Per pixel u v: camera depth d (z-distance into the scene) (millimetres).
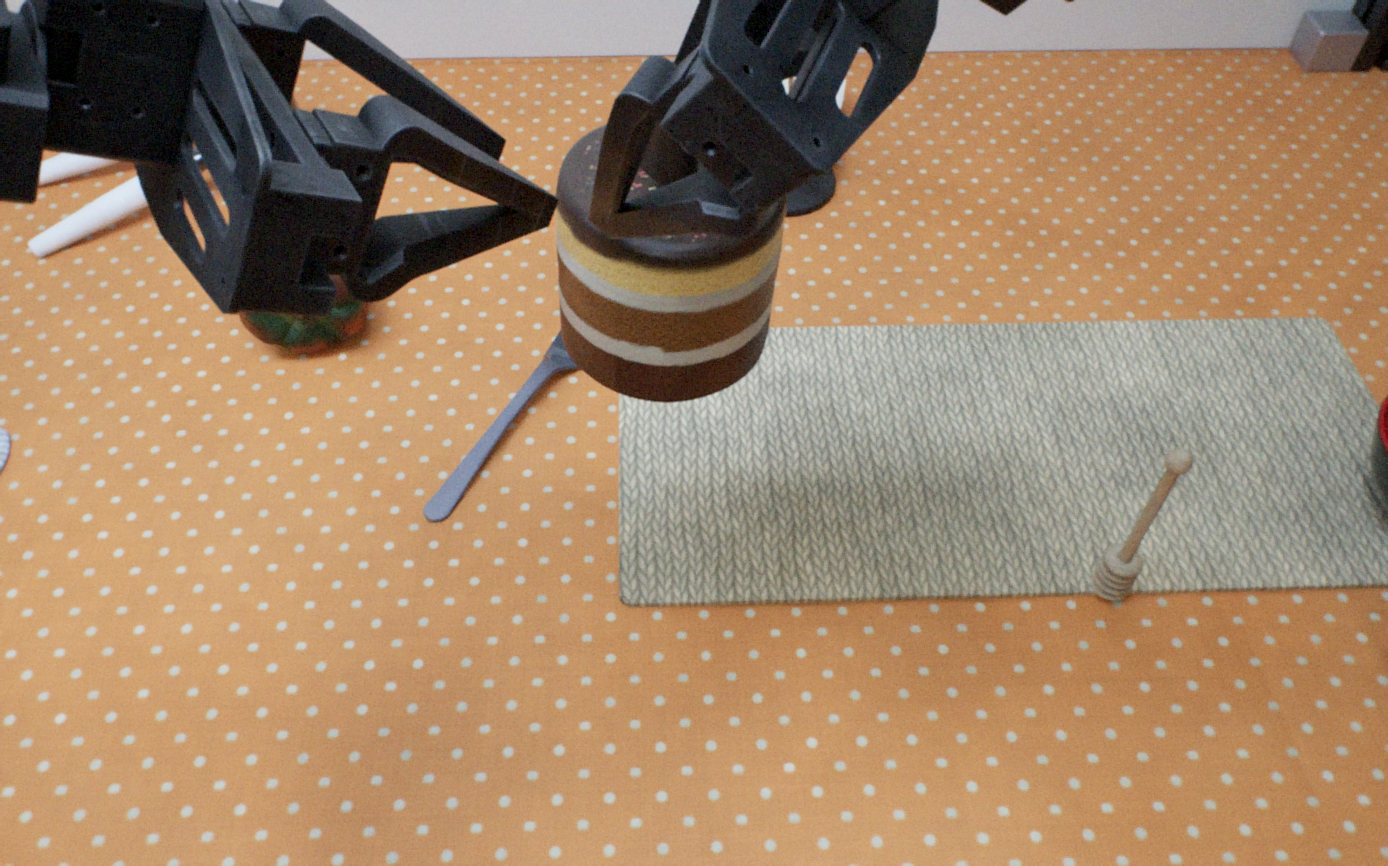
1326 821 519
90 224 769
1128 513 628
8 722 547
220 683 561
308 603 592
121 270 762
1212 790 528
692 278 384
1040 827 516
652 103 297
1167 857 507
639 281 387
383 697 557
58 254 773
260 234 255
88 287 751
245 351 713
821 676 566
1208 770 534
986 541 615
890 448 658
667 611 590
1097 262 773
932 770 534
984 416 675
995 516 626
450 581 601
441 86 910
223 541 617
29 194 263
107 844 509
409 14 906
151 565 607
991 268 768
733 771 533
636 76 304
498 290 751
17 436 666
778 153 268
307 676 564
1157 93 909
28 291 748
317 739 542
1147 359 707
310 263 279
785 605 593
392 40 922
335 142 280
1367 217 807
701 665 569
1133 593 598
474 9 904
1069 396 686
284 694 558
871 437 664
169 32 275
